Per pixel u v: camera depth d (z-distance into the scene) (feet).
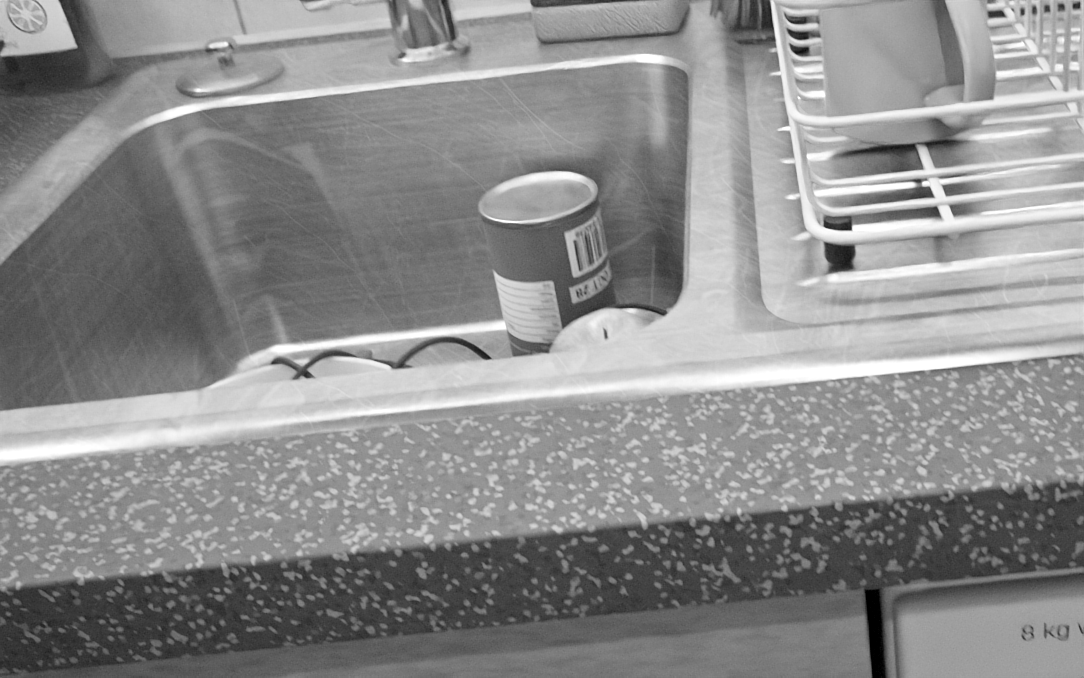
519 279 2.694
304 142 2.843
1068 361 1.618
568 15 2.866
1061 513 1.444
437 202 2.908
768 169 2.247
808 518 1.437
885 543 1.457
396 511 1.496
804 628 1.686
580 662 1.703
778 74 2.645
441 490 1.522
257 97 2.805
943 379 1.613
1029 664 1.745
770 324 1.755
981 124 2.104
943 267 1.872
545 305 2.714
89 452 1.663
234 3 3.146
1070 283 1.809
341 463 1.591
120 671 1.687
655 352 1.723
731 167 2.217
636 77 2.792
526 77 2.793
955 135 2.071
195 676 1.695
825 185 1.969
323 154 2.855
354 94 2.800
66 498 1.587
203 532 1.500
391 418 1.654
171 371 2.722
